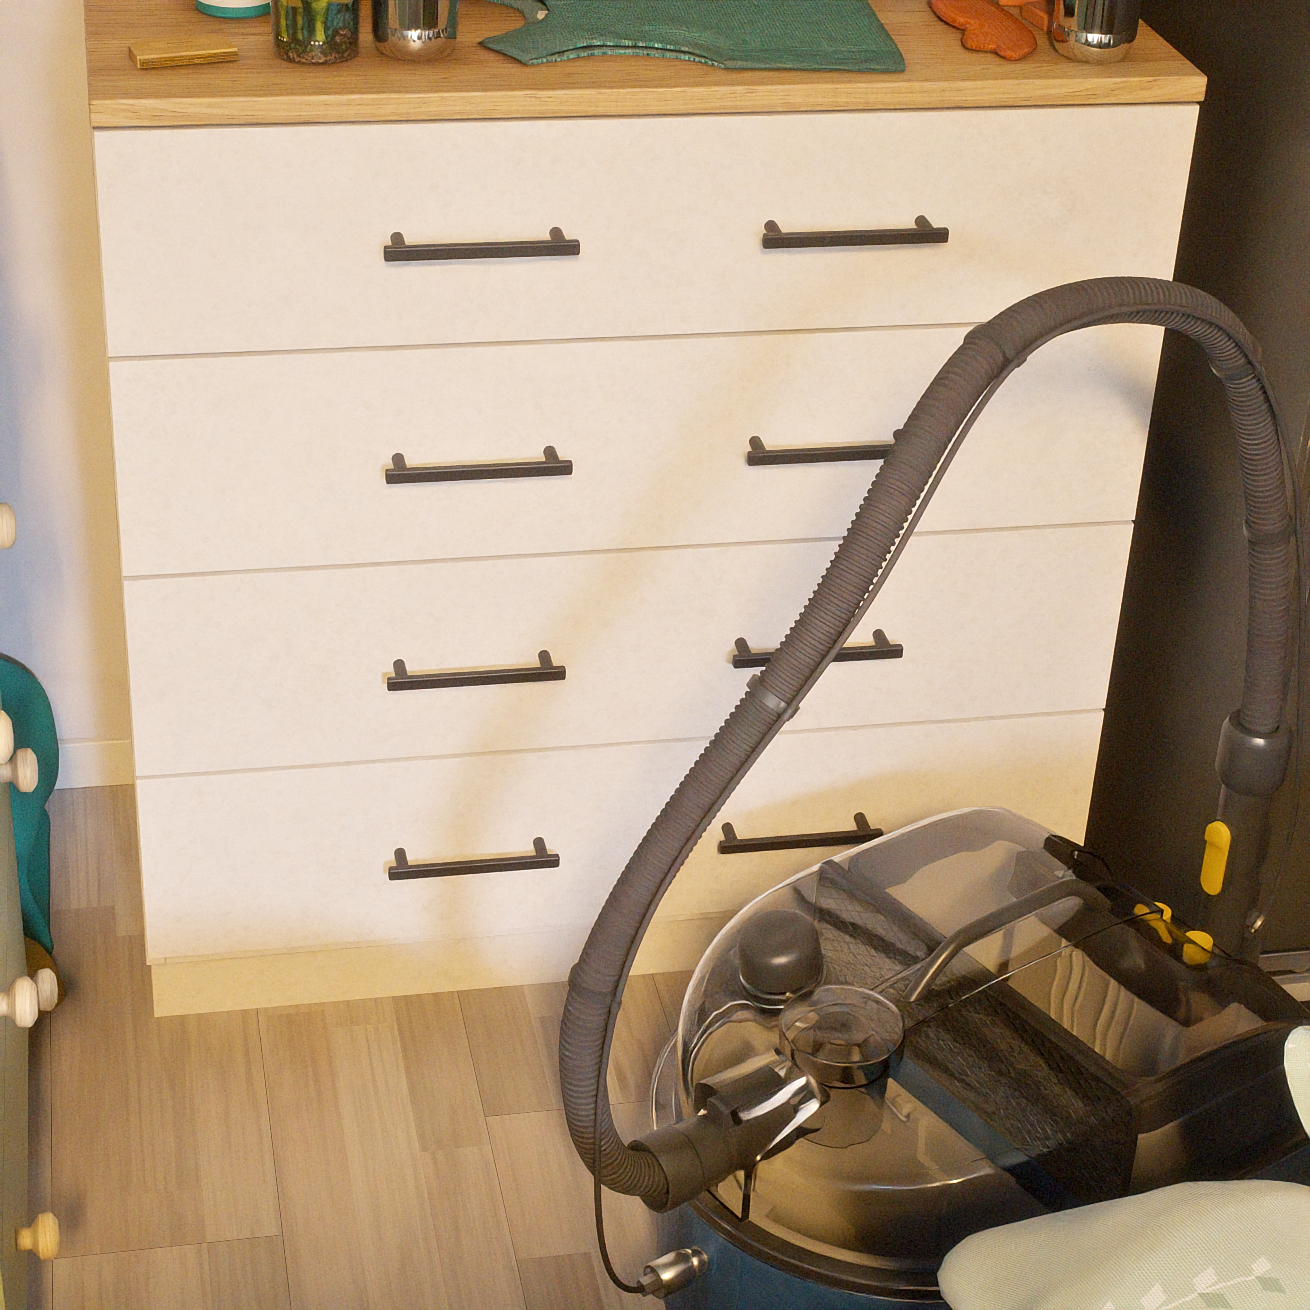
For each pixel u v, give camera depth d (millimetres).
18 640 2723
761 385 2216
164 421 2125
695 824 1666
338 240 2075
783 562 2310
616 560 2276
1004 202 2174
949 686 2415
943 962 1961
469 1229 2263
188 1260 2215
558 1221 2276
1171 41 2343
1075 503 2340
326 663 2271
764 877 2486
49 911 2625
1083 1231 1267
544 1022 2510
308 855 2370
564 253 2080
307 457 2167
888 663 2388
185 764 2295
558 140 2069
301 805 2341
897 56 2126
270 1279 2200
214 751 2294
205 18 2159
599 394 2190
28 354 2565
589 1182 2320
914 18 2248
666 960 2578
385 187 2060
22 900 2530
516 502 2227
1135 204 2199
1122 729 2565
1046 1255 1271
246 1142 2345
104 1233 2238
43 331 2556
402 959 2513
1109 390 2287
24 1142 2140
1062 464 2316
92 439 2625
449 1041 2479
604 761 2381
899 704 2414
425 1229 2260
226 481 2163
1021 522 2338
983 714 2439
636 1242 2258
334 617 2249
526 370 2166
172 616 2217
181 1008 2491
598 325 2158
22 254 2513
